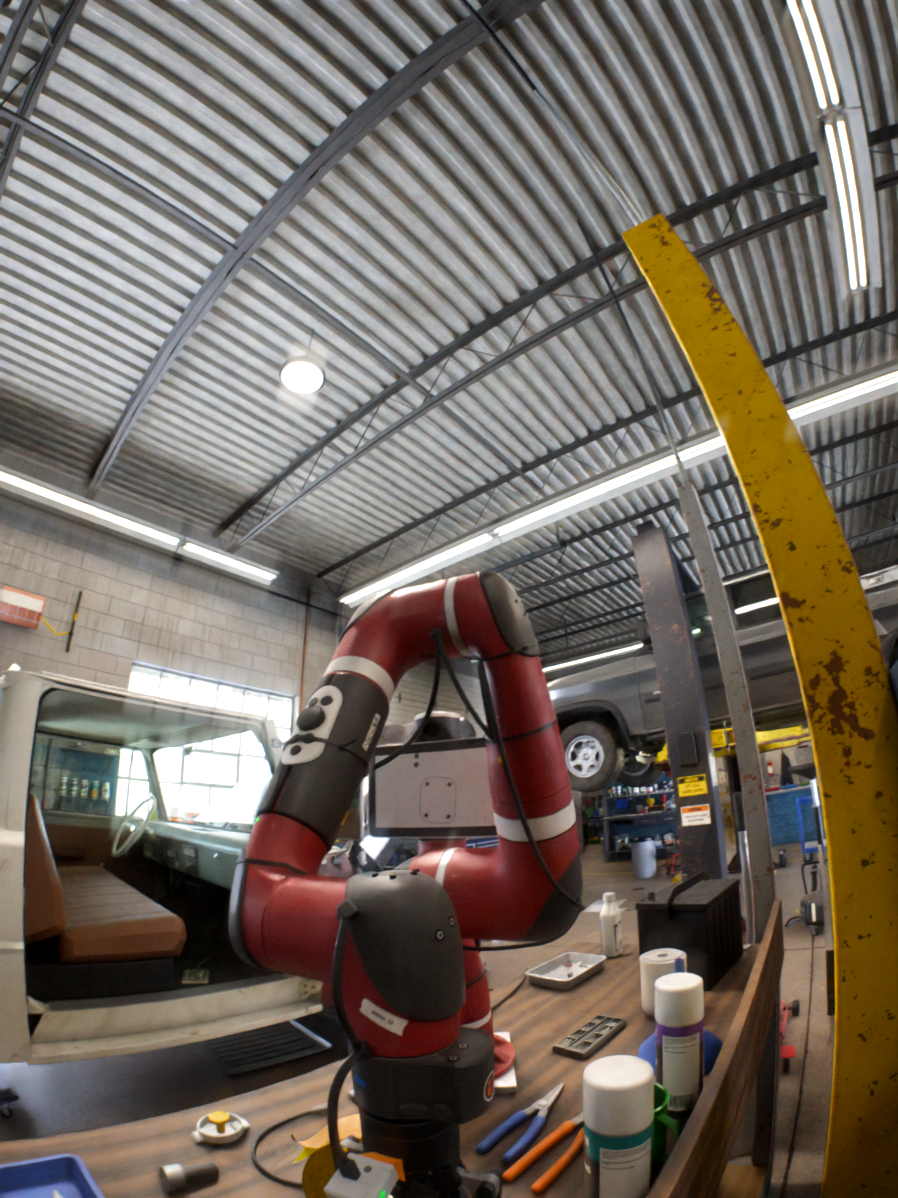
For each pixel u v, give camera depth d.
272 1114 0.457
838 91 1.079
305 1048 1.930
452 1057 0.251
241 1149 0.369
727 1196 0.621
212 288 2.255
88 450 3.921
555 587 7.670
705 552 1.426
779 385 3.672
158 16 1.021
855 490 5.099
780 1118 1.024
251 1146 0.379
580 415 4.183
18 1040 0.768
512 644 0.566
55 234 1.985
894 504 5.288
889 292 2.516
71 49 1.005
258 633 5.815
